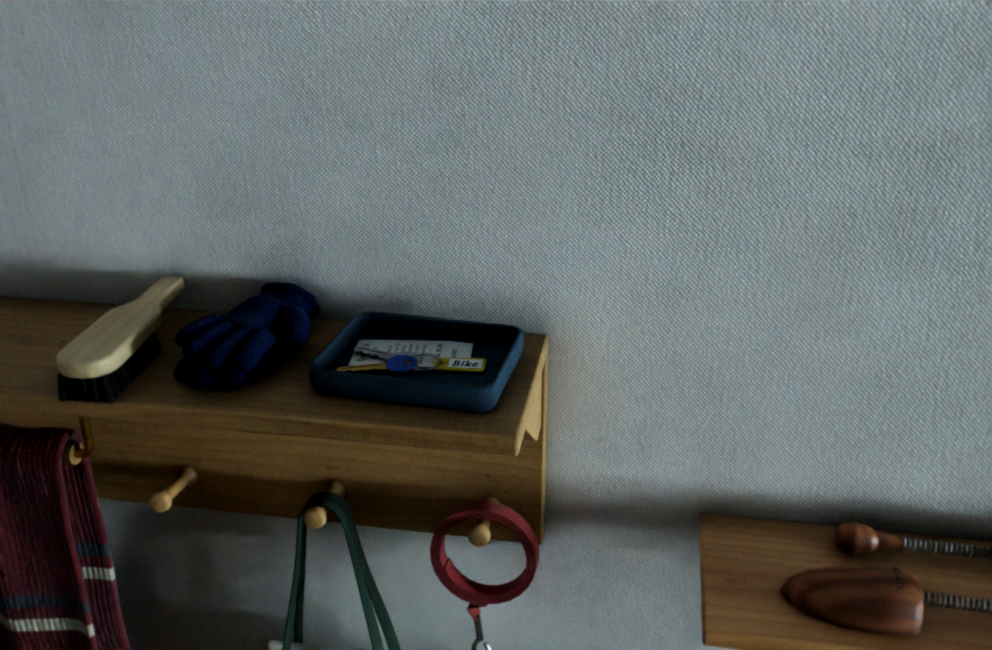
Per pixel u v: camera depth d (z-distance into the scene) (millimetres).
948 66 720
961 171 751
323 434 738
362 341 850
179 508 1050
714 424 887
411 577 1033
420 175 832
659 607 991
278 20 795
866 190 771
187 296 929
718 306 836
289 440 960
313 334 877
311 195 859
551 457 935
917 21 711
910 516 893
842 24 721
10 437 871
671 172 792
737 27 735
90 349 764
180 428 978
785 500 909
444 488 952
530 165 811
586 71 769
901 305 807
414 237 859
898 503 889
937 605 786
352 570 1044
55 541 906
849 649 763
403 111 810
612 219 819
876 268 797
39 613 950
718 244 812
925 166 755
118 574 1111
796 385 856
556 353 884
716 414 882
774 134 764
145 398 766
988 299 791
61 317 915
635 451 915
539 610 1022
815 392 855
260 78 820
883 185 767
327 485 970
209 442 979
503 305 873
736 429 885
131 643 1158
